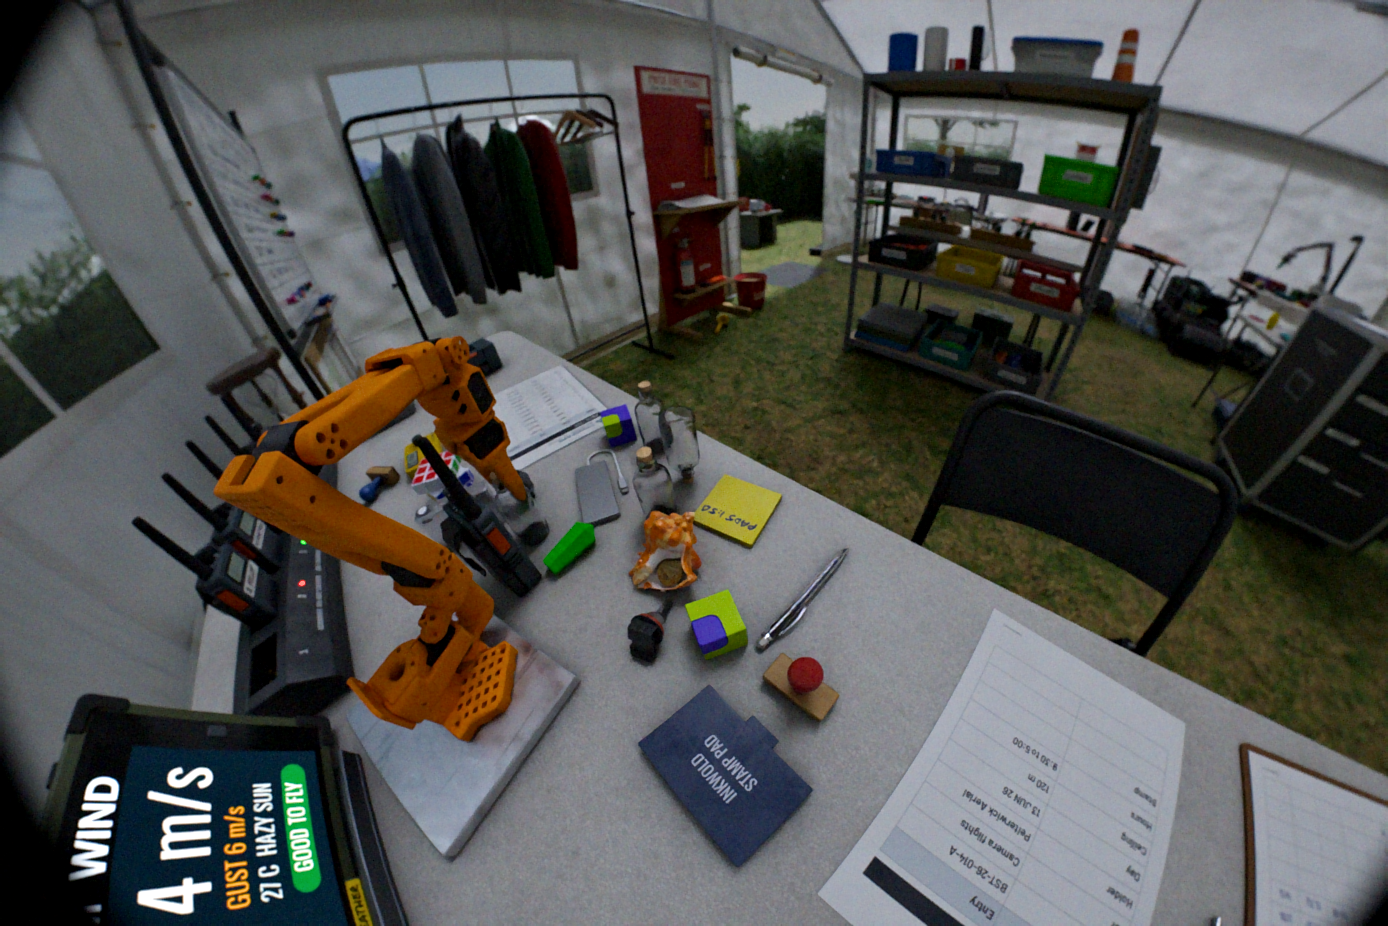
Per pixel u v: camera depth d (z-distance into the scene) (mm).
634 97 1758
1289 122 1172
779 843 176
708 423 1754
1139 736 178
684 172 2081
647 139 1790
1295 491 777
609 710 252
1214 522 311
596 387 646
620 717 248
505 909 134
